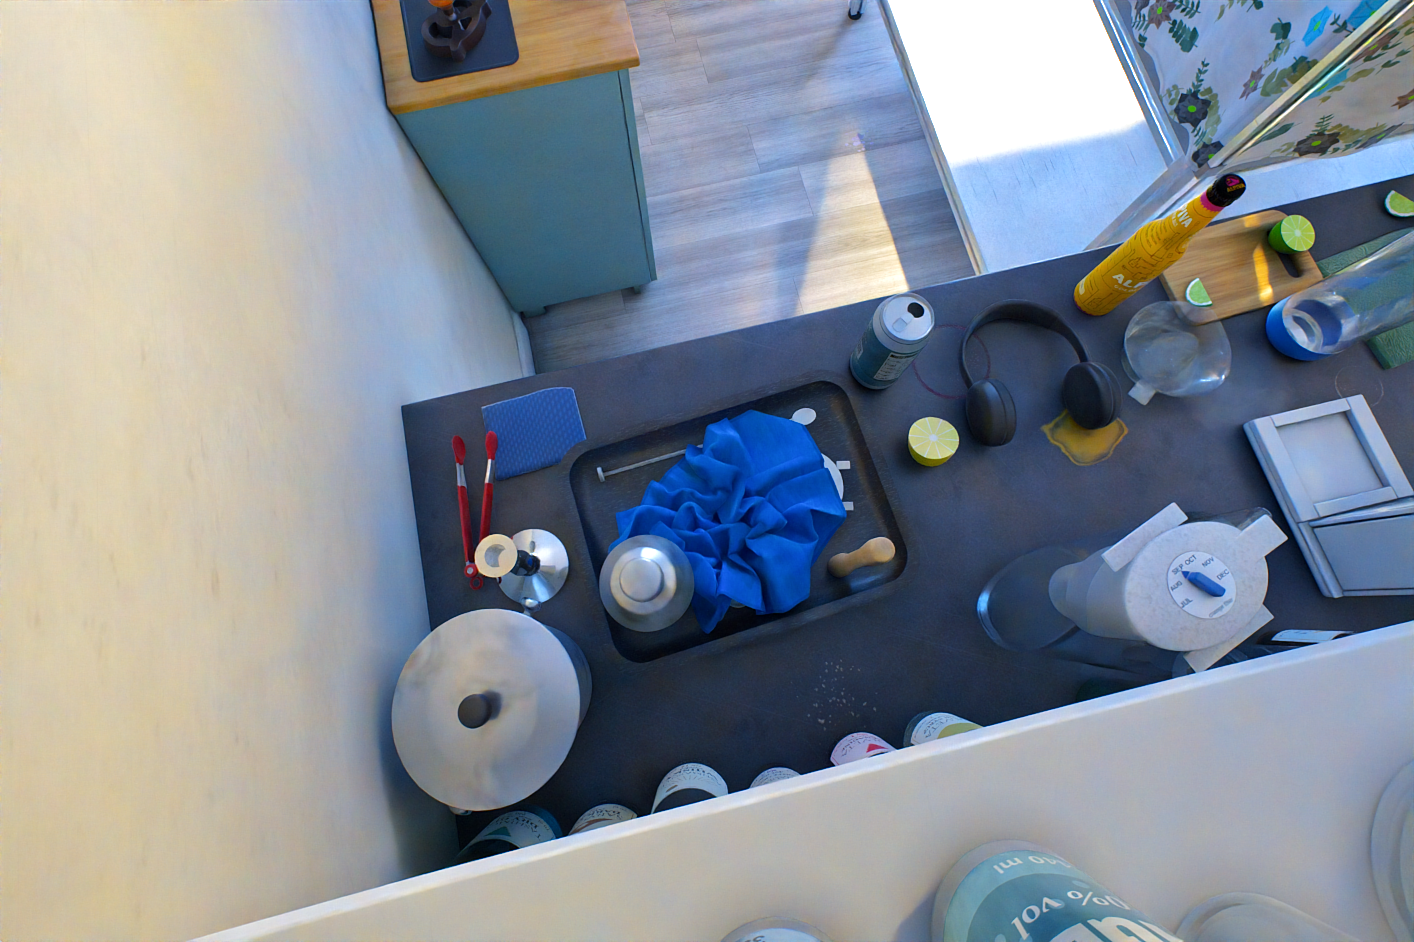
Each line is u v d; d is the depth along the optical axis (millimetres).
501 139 1167
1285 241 829
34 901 290
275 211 627
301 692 498
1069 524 780
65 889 304
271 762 450
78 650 334
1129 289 773
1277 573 765
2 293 340
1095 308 825
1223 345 834
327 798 500
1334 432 789
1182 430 807
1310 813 262
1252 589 515
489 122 1125
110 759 338
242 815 414
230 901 392
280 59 716
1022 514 783
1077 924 187
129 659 361
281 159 663
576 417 811
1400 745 268
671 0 2105
